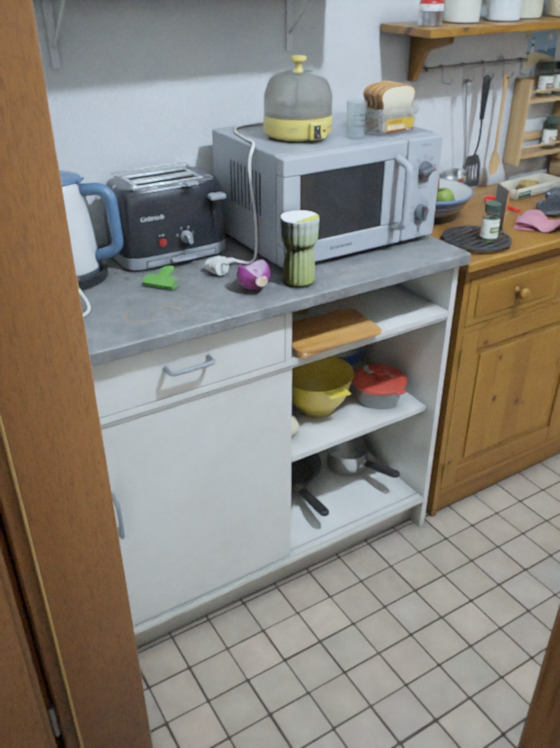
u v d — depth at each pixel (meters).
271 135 1.572
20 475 1.004
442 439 2.061
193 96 1.681
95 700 1.298
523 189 2.181
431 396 1.951
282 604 1.920
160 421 1.476
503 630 1.850
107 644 1.250
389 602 1.927
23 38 0.765
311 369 2.014
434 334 1.868
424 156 1.645
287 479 1.768
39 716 1.233
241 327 1.468
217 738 1.594
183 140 1.716
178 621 1.842
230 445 1.613
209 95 1.701
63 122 1.552
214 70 1.680
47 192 0.850
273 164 1.488
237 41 1.678
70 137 1.573
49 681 1.234
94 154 1.618
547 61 2.238
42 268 0.888
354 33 1.834
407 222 1.639
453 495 2.250
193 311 1.425
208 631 1.844
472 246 1.849
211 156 1.774
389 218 1.672
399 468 2.184
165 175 1.612
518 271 1.898
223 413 1.559
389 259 1.665
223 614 1.891
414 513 2.180
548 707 0.096
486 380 2.049
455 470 2.169
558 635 0.091
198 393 1.486
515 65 2.176
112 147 1.632
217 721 1.629
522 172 2.407
